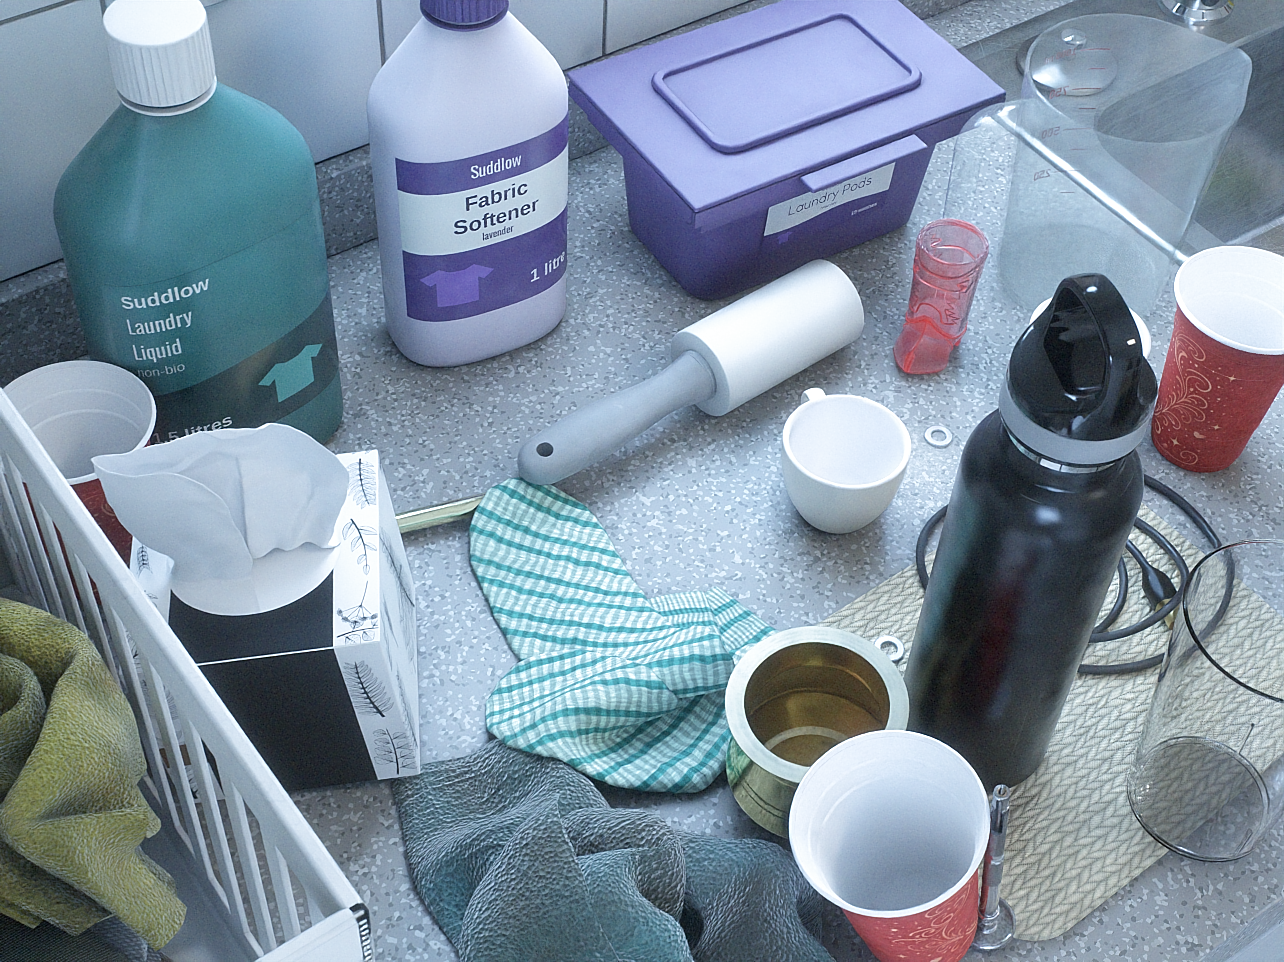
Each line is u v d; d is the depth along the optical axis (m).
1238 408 0.958
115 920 0.724
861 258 1.113
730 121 1.026
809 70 1.060
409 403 1.018
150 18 0.790
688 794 0.858
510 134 0.929
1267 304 0.977
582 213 1.131
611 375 1.039
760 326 0.998
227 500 0.781
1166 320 1.087
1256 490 0.999
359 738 0.818
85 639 0.709
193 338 0.874
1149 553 0.960
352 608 0.778
